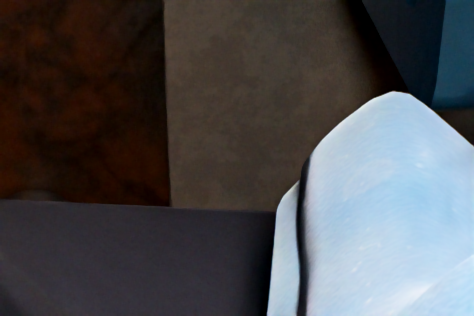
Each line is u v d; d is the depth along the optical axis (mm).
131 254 77
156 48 351
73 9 341
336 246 60
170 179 372
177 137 364
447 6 194
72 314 66
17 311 67
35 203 80
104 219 82
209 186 375
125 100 359
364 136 71
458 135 77
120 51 350
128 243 79
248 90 359
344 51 356
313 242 63
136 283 73
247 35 349
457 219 60
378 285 51
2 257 70
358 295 52
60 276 70
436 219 59
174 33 345
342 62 358
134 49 351
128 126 364
